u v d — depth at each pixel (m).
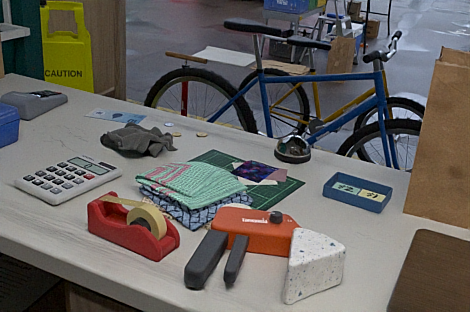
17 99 1.343
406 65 5.990
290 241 0.895
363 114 3.291
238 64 5.476
